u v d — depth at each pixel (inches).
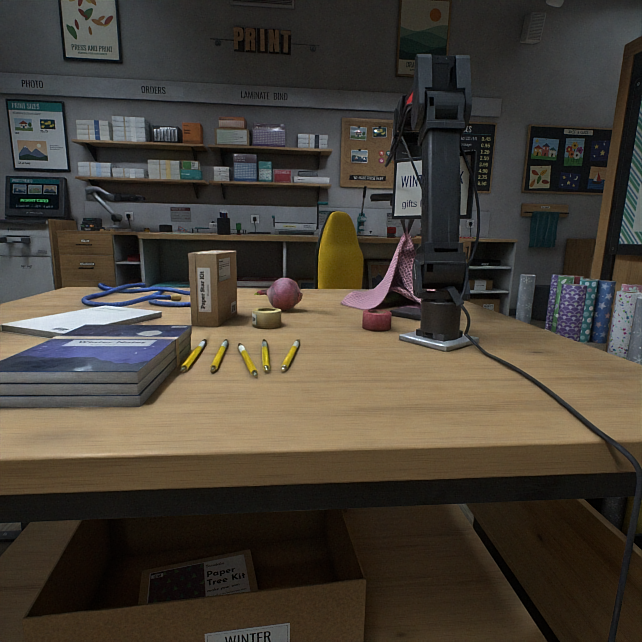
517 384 19.57
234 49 164.13
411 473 13.84
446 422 15.43
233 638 23.93
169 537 35.58
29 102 164.91
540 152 187.20
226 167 168.52
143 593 29.24
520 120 184.49
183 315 34.01
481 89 180.39
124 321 29.65
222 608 23.45
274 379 19.59
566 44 179.93
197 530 35.86
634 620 27.40
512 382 19.82
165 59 167.07
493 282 186.52
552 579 35.66
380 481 15.03
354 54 173.05
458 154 26.62
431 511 42.04
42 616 21.88
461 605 31.39
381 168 182.27
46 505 14.05
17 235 155.16
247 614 23.79
